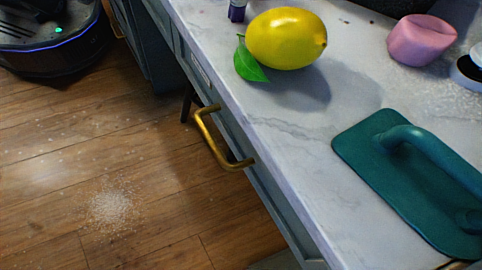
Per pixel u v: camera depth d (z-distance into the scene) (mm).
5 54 1140
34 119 1240
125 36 1189
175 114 1292
